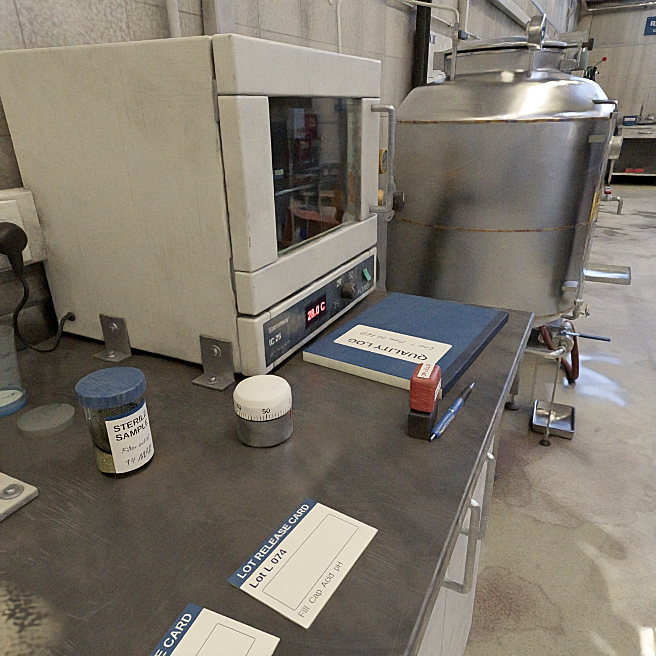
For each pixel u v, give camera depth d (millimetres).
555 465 1917
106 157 642
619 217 6017
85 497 485
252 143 566
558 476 1861
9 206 696
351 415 604
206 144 569
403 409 615
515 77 1427
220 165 572
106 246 700
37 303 801
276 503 472
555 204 1462
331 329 841
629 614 1365
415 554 416
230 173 568
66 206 707
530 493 1781
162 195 624
